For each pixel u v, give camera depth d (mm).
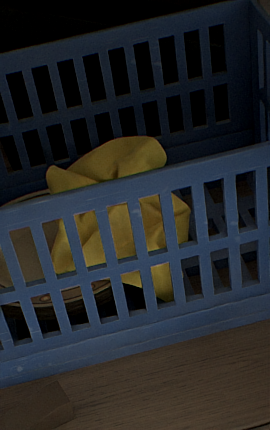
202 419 894
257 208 861
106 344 951
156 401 920
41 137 1107
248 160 815
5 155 2758
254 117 1153
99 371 962
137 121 1124
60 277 868
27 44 1805
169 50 1619
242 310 963
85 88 1072
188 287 1018
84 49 1035
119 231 1016
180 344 975
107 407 923
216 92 1591
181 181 815
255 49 1063
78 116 1098
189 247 877
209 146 1179
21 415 904
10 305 968
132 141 1025
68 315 975
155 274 971
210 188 1177
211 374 937
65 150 2008
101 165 1052
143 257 872
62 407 895
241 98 1136
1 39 1844
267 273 931
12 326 1010
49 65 1039
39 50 1022
